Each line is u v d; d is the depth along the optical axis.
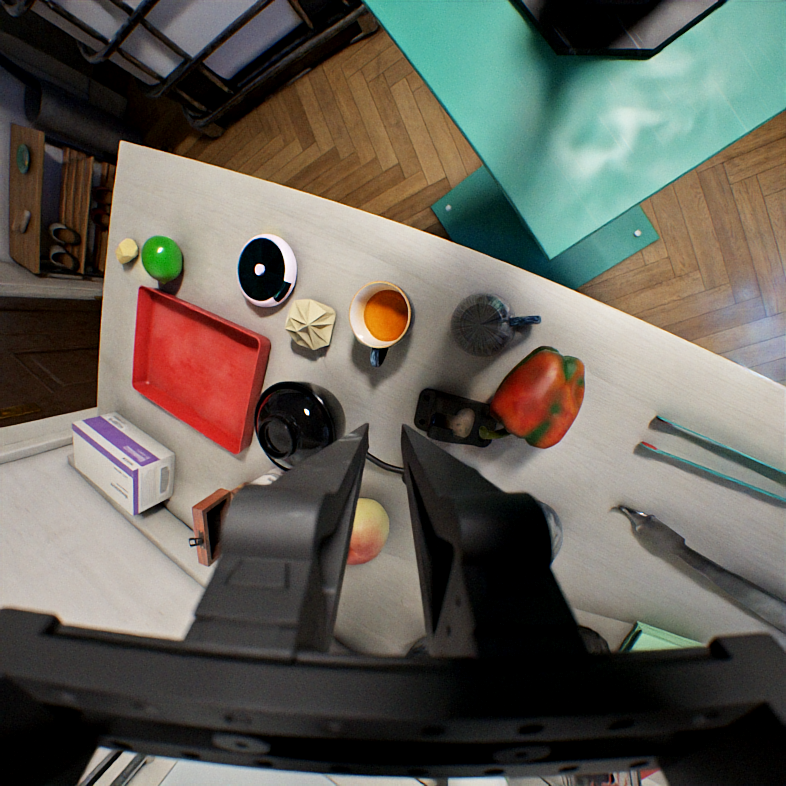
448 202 1.092
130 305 0.519
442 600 0.087
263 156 1.322
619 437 0.297
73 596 0.425
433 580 0.091
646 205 0.893
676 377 0.269
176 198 0.433
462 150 1.046
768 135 0.745
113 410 0.606
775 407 0.244
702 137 0.250
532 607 0.053
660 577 0.307
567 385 0.250
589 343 0.290
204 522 0.422
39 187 1.229
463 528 0.061
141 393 0.509
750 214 0.800
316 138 1.221
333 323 0.379
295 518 0.062
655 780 0.355
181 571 0.529
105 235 1.688
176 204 0.435
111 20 0.814
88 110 1.305
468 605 0.054
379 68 1.076
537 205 0.314
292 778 0.338
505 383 0.278
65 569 0.451
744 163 0.779
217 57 1.025
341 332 0.383
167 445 0.559
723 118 0.242
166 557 0.539
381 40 1.050
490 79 0.301
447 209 1.090
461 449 0.359
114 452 0.503
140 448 0.534
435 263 0.326
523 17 0.277
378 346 0.312
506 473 0.346
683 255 0.885
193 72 1.053
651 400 0.280
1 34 1.062
